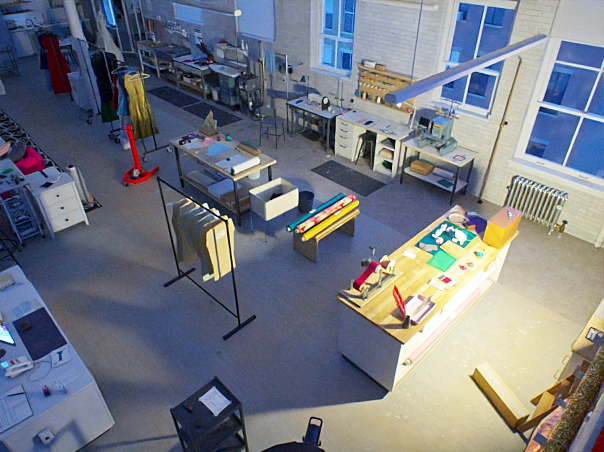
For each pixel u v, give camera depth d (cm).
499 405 415.4
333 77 861.2
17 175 612.3
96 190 763.9
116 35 1501.9
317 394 435.1
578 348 377.4
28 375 368.2
